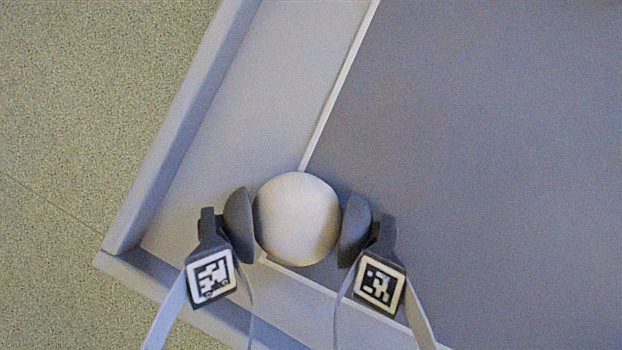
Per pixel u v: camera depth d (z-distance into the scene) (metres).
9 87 0.906
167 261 0.215
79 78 0.883
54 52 0.888
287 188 0.160
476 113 0.188
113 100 0.875
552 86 0.183
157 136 0.186
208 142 0.209
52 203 0.907
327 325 0.205
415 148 0.192
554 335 0.188
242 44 0.204
